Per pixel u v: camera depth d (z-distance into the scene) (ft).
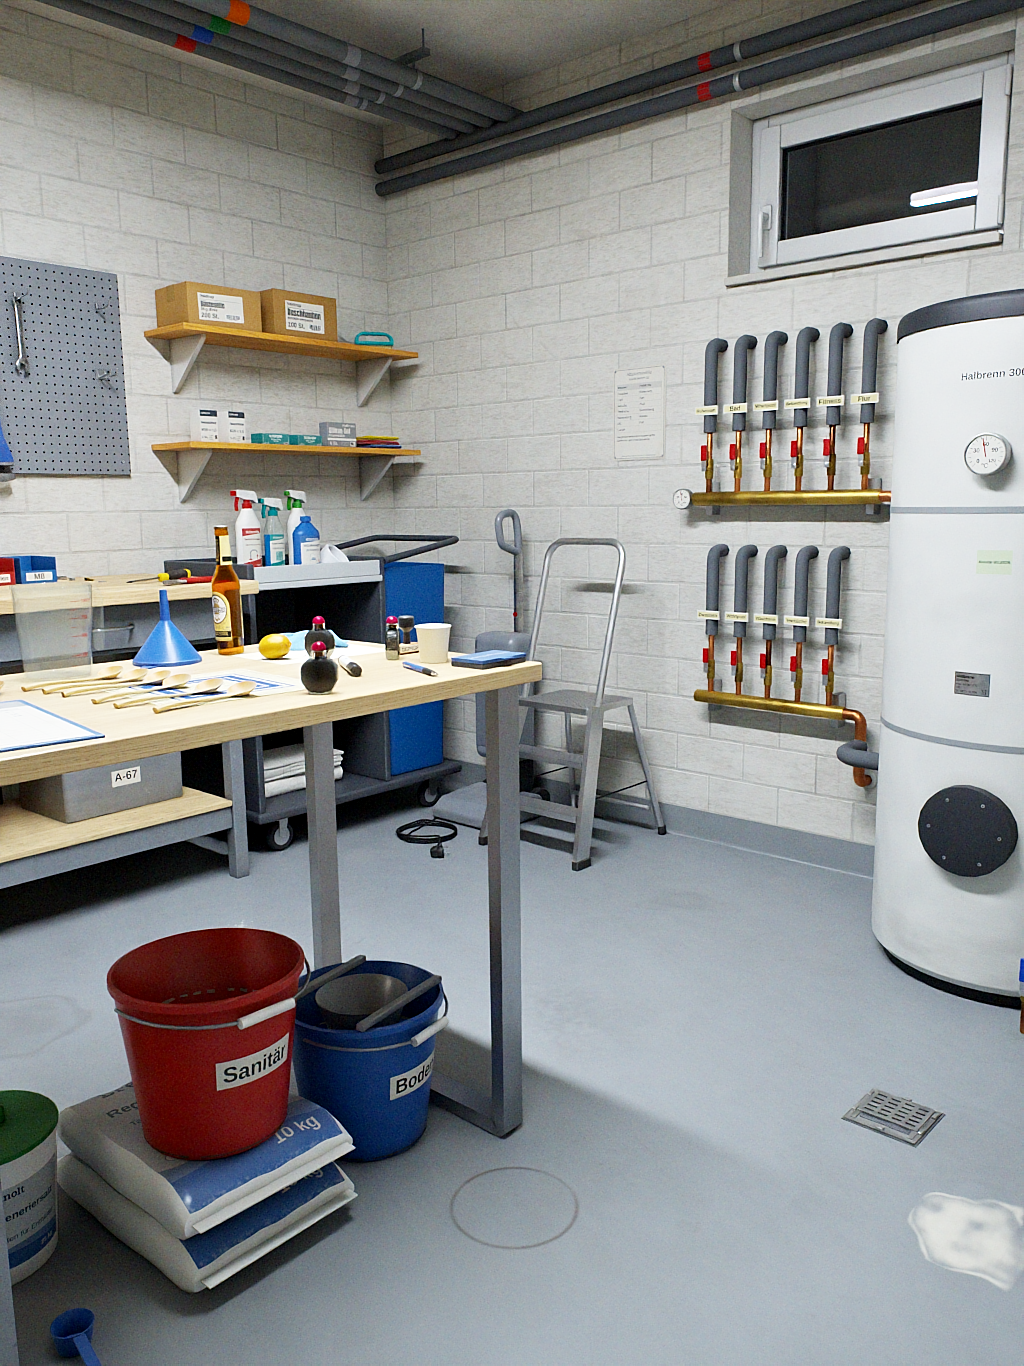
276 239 12.661
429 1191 5.850
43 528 10.986
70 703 4.860
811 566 10.570
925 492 7.750
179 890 10.491
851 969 8.555
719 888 10.368
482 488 13.339
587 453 12.193
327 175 13.098
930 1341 4.770
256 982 5.838
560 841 11.867
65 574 11.206
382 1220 5.616
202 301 11.244
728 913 9.740
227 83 11.987
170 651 5.972
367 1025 5.858
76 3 9.178
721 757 11.551
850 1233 5.481
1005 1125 6.410
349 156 13.309
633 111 10.939
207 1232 5.146
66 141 10.752
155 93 11.383
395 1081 6.018
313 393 13.281
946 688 7.743
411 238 13.567
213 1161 5.214
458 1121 6.512
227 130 12.047
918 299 9.555
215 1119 5.151
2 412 10.501
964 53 9.235
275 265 12.689
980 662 7.537
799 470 10.255
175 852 11.650
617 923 9.539
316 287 13.150
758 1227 5.533
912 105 9.684
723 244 10.737
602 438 12.027
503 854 6.032
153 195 11.490
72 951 9.075
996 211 9.341
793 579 10.716
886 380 9.840
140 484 11.718
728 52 10.176
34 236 10.619
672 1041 7.451
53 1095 6.849
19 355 10.487
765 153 10.663
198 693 5.020
